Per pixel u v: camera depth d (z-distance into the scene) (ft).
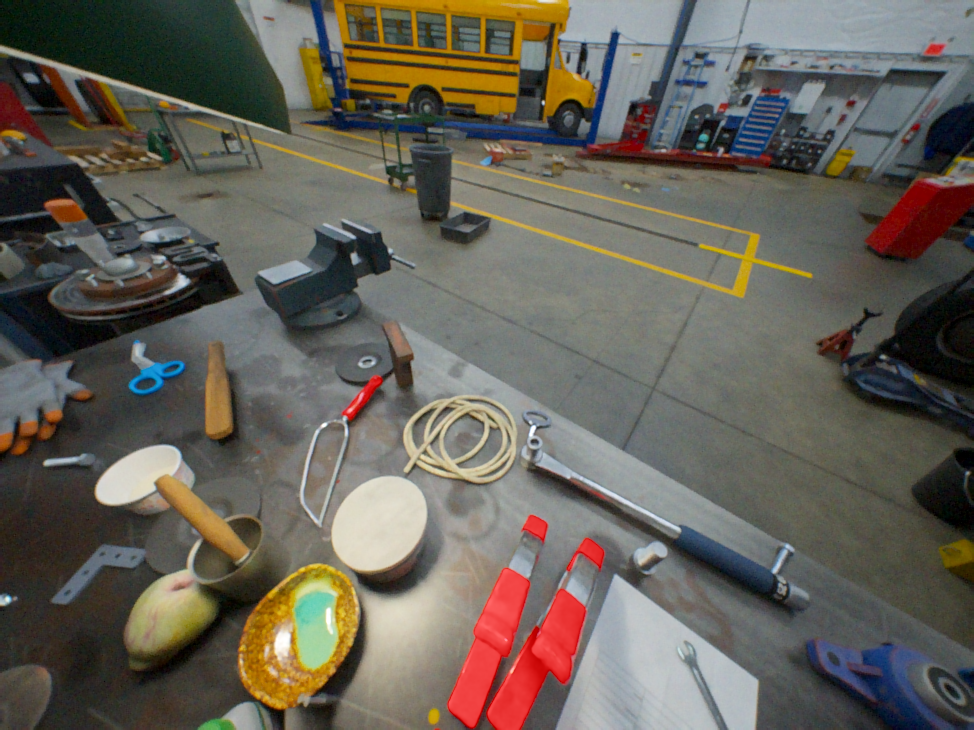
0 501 1.423
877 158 26.975
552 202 16.006
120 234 4.071
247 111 0.411
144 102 28.080
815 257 12.794
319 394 2.006
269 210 12.432
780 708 1.109
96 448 1.638
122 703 1.013
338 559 1.348
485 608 0.916
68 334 4.917
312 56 34.877
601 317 8.352
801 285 10.710
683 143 31.153
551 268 10.335
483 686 1.062
